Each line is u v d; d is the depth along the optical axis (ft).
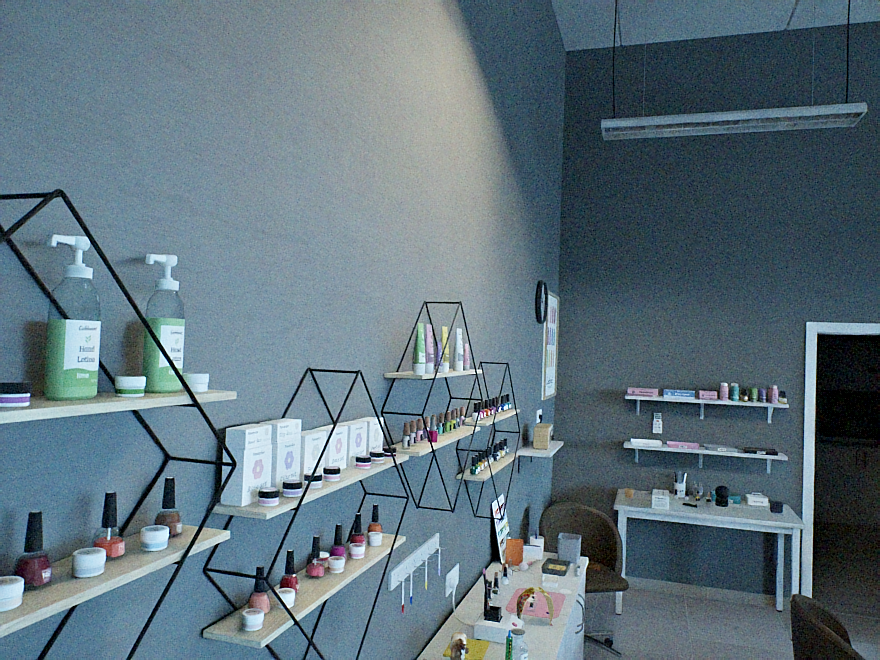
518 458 13.272
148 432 3.483
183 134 3.690
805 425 16.155
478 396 10.101
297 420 4.552
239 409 4.258
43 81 2.845
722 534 16.646
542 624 8.643
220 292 4.040
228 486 3.976
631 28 16.892
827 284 16.172
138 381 2.976
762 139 16.732
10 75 2.700
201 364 3.888
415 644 7.632
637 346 17.429
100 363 3.149
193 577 3.869
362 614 6.185
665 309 17.259
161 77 3.516
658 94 17.524
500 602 9.342
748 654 13.603
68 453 3.016
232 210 4.133
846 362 24.848
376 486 6.423
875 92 16.030
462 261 9.075
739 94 16.934
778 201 16.567
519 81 12.418
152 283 3.492
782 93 16.637
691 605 16.164
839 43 16.302
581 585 10.889
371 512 6.324
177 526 3.354
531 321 14.289
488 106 10.226
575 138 18.125
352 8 5.658
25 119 2.769
